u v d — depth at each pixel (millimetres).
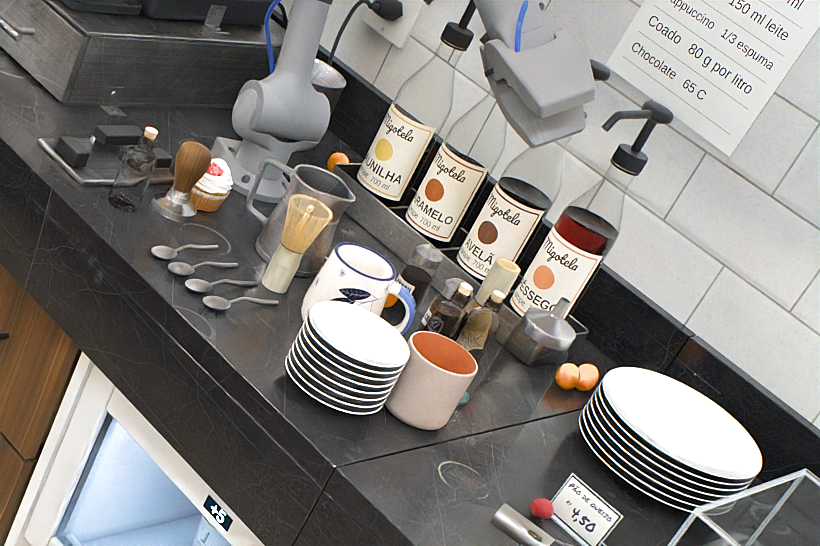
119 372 1687
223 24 2085
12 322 1869
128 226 1720
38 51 1935
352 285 1629
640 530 1597
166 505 2038
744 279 1807
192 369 1599
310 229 1745
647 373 1752
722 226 1817
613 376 1711
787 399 1790
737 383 1808
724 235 1817
